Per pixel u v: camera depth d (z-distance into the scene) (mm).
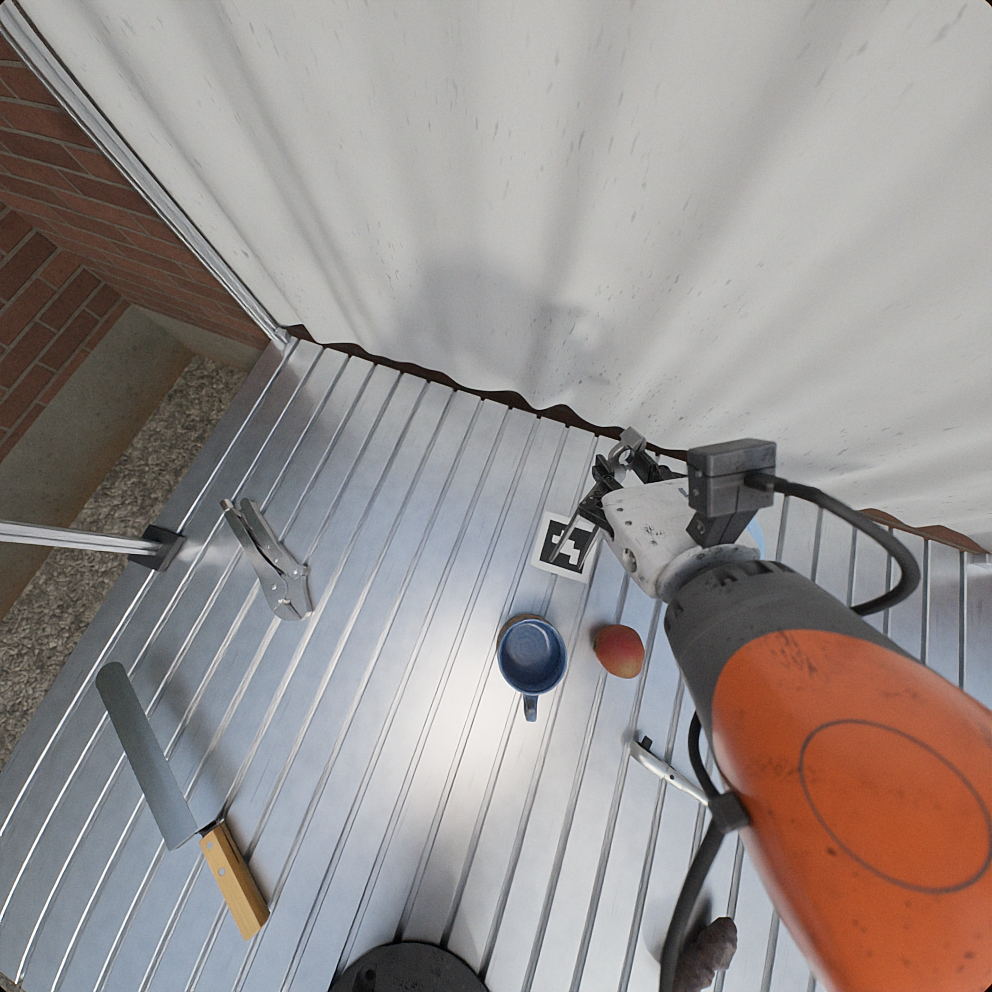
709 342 389
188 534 569
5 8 269
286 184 391
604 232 317
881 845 118
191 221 482
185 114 343
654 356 420
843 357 342
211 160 381
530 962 433
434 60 252
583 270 354
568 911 437
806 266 293
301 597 525
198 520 576
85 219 902
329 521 586
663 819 462
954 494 481
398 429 619
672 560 255
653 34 203
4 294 1044
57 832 461
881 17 165
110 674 472
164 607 539
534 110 262
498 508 578
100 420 1383
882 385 366
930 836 113
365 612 534
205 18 274
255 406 634
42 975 416
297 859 453
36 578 1357
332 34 257
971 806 113
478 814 465
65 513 1384
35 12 287
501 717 495
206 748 487
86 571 1363
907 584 188
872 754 132
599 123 251
